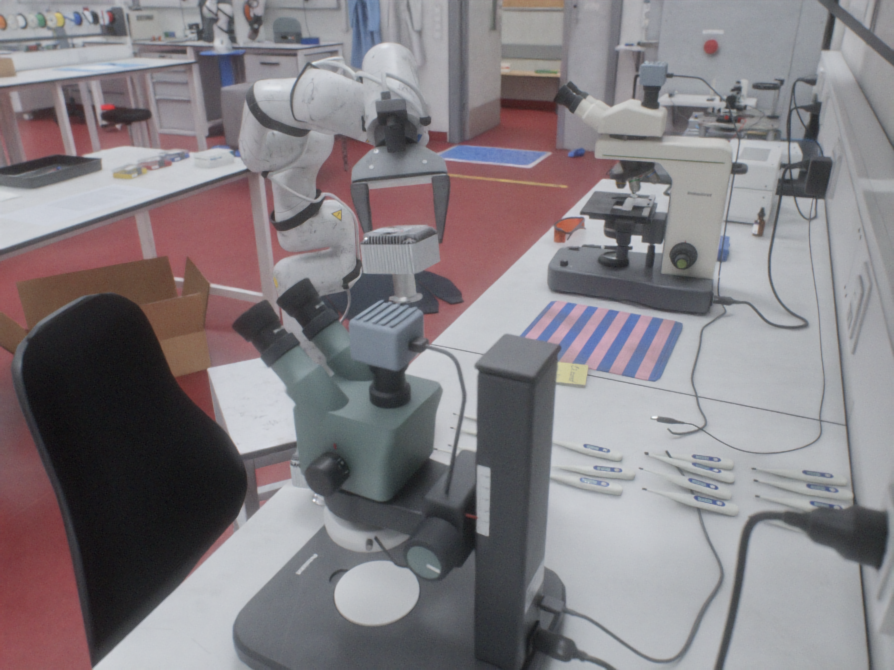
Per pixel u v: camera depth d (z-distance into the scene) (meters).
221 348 3.097
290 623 0.775
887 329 0.619
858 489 1.011
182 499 1.108
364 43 7.024
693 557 0.906
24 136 7.554
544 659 0.757
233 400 1.587
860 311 0.747
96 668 0.762
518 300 1.650
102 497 0.935
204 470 1.159
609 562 0.899
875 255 0.758
